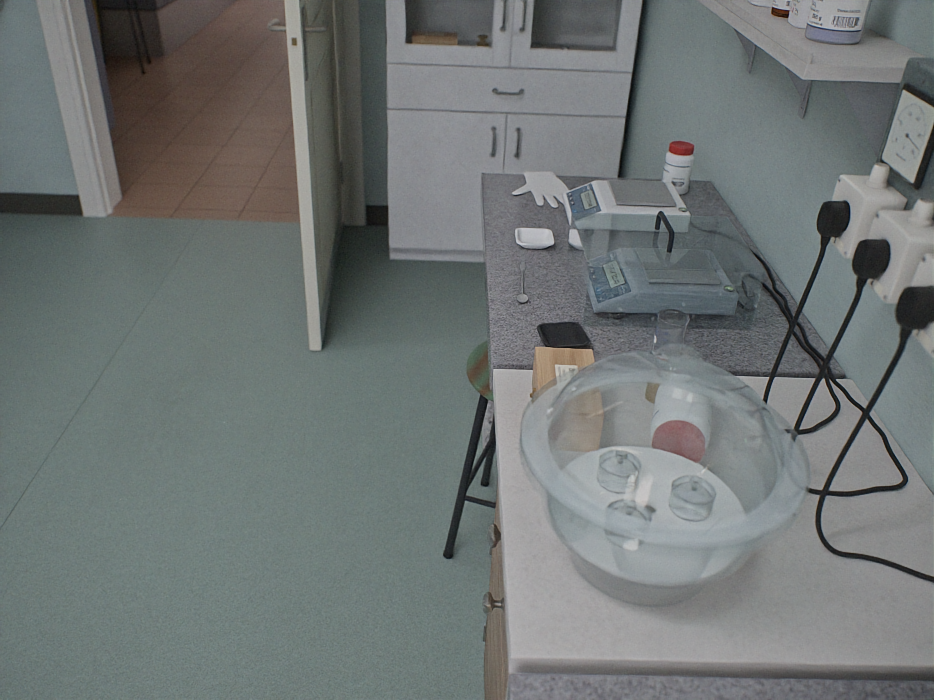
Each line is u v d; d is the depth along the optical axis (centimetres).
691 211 198.2
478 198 330.2
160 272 332.6
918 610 97.3
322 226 289.4
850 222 103.3
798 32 131.7
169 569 202.2
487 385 182.5
